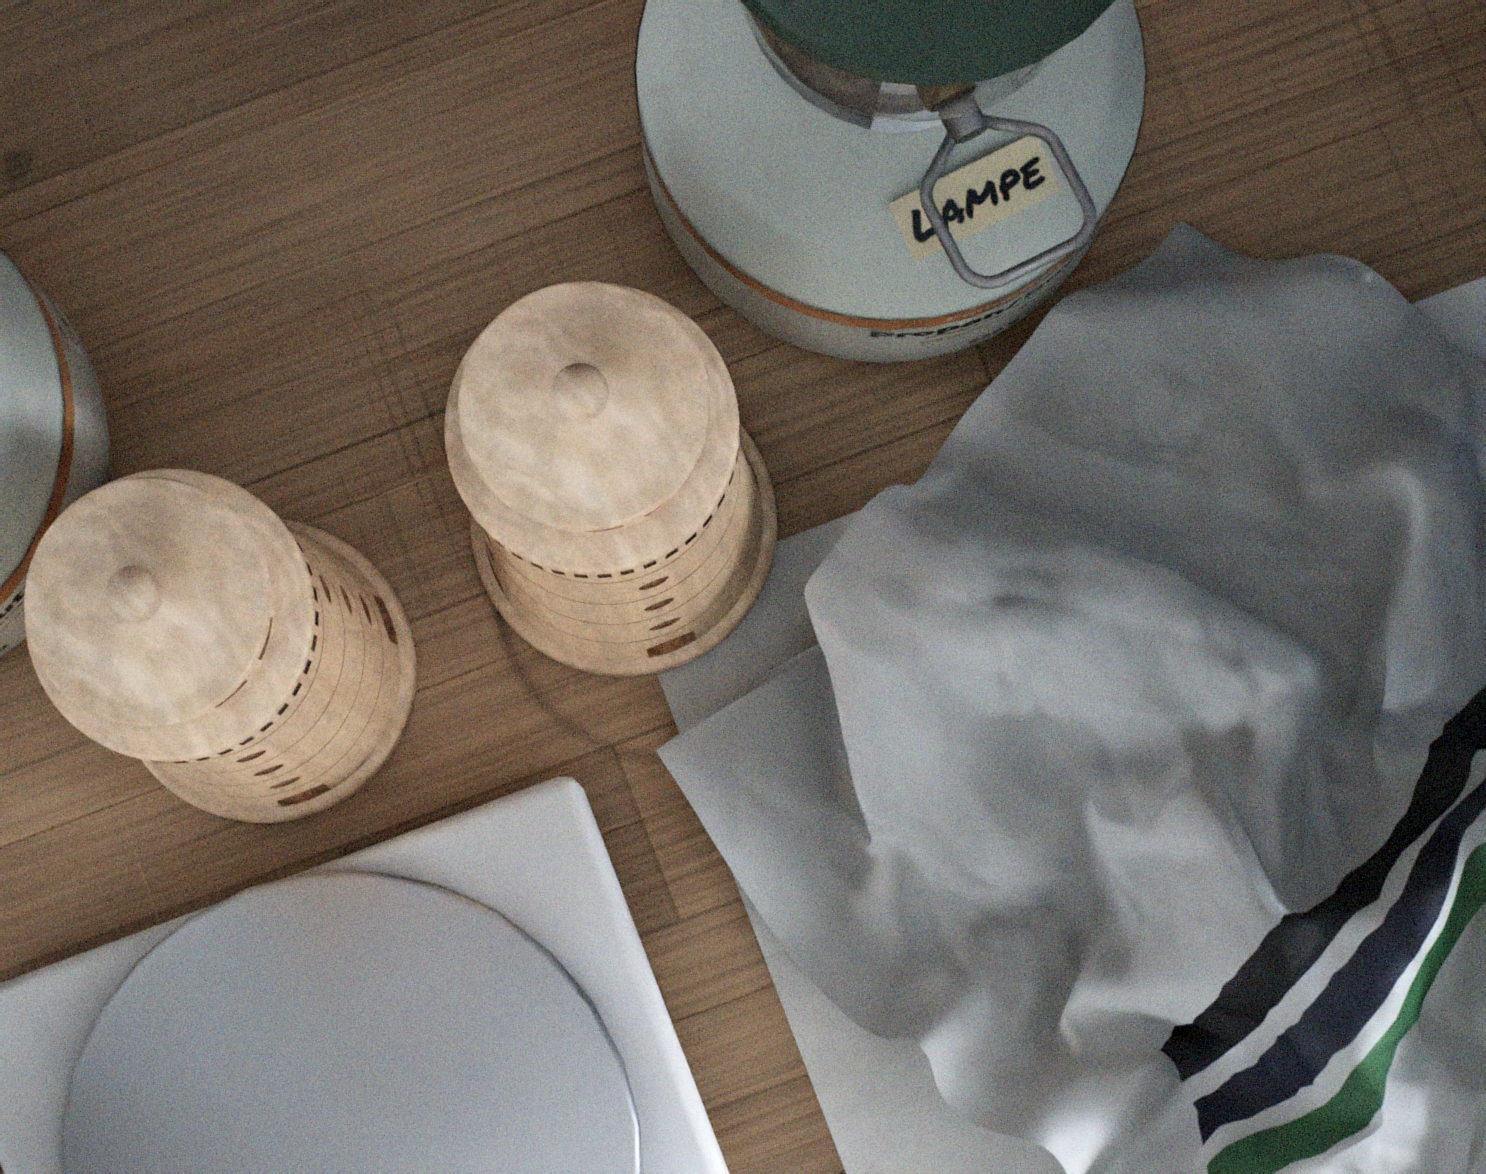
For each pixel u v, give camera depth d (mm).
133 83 823
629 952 781
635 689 808
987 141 737
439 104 822
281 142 821
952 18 595
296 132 822
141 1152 767
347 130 822
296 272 818
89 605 638
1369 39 824
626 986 779
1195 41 824
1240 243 819
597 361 640
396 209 820
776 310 776
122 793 806
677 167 751
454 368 816
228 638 642
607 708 808
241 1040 769
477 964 771
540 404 640
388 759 805
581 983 779
